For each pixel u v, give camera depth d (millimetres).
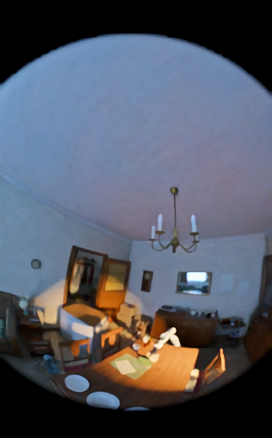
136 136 555
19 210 1137
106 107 367
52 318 1156
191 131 430
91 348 844
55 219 1727
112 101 330
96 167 861
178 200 1133
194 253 2369
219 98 154
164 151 627
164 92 248
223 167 573
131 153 693
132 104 347
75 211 1916
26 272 1092
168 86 207
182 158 642
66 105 306
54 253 1625
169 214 1475
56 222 1740
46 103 236
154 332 1591
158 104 326
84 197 1386
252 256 1355
